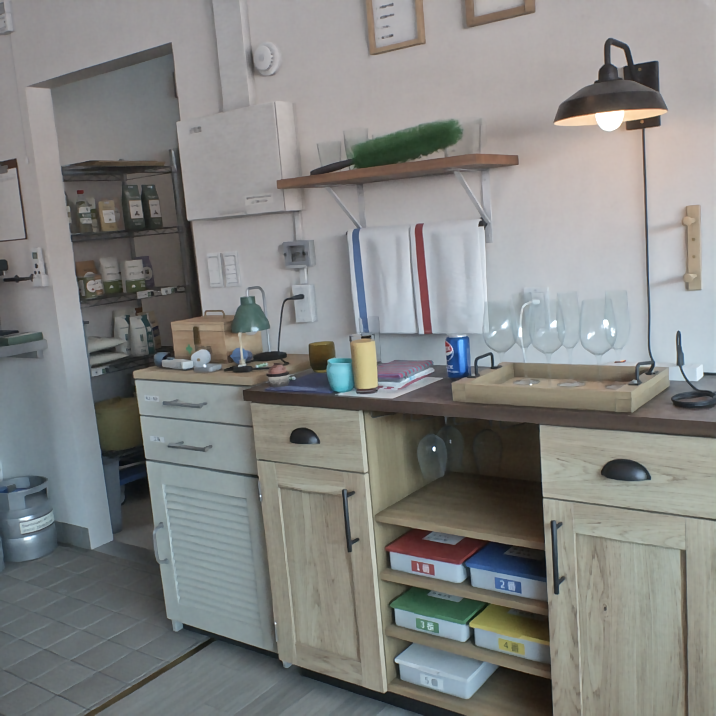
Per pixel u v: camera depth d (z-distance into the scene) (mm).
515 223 2195
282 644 2393
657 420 1619
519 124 2138
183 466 2609
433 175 2313
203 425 2513
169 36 2812
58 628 2915
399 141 2111
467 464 2408
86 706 2399
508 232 2212
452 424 2414
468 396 1887
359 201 2471
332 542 2215
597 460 1720
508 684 2157
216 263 2862
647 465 1659
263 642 2533
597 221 2065
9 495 3519
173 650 2691
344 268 2554
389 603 2201
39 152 3400
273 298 2749
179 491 2647
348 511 2103
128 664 2624
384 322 2422
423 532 2237
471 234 2206
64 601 3136
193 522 2639
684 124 1903
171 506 2681
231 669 2543
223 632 2638
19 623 2978
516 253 2209
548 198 2129
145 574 3333
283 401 2198
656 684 1741
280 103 2492
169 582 2756
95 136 4489
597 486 1731
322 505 2211
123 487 4219
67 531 3733
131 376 4472
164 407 2605
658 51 1907
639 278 2029
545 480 1800
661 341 2025
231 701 2366
